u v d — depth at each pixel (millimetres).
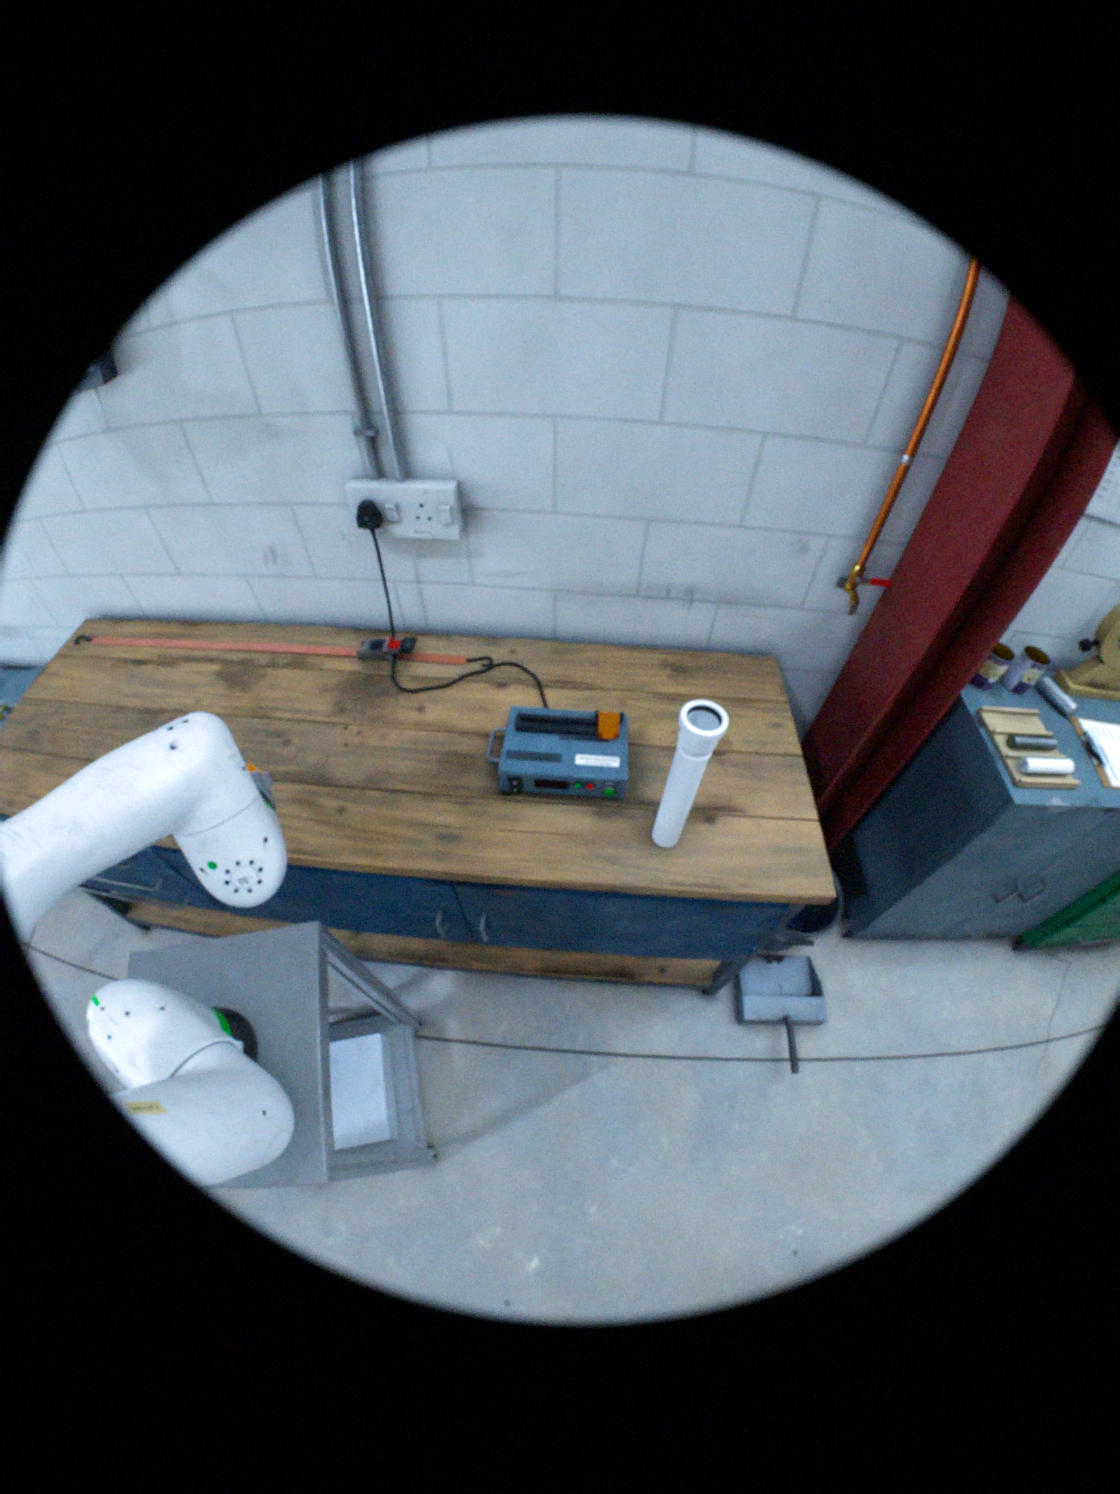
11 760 1032
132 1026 525
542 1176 1269
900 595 1125
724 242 729
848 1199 1220
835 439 952
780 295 780
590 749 1032
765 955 1681
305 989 799
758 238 719
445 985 1588
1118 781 1067
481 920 1093
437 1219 1184
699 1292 1075
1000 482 805
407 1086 1276
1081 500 767
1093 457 724
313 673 1249
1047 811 1046
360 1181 1228
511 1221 1194
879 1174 1258
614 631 1350
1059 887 1347
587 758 1017
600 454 1012
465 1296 1053
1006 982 1610
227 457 1035
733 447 983
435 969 1618
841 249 713
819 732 1512
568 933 1174
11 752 1047
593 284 791
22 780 1000
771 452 984
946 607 960
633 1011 1562
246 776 574
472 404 951
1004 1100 1358
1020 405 738
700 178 660
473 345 871
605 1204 1230
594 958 1530
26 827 382
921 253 691
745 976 1636
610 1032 1520
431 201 699
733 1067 1462
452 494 1046
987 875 1289
